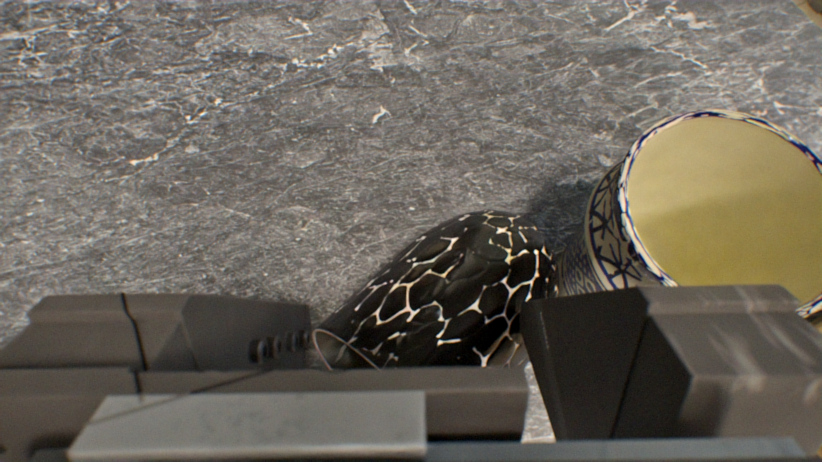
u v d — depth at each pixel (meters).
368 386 0.060
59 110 0.275
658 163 0.187
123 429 0.054
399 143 0.272
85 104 0.277
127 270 0.243
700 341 0.071
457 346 0.157
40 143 0.267
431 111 0.280
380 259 0.248
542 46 0.298
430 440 0.064
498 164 0.269
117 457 0.052
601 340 0.096
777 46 0.302
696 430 0.071
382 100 0.282
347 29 0.300
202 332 0.084
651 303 0.076
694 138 0.173
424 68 0.291
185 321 0.078
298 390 0.059
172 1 0.305
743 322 0.075
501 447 0.058
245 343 0.105
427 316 0.159
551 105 0.283
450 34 0.300
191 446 0.052
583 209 0.260
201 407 0.057
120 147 0.267
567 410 0.119
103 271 0.242
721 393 0.067
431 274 0.171
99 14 0.300
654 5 0.312
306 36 0.297
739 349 0.070
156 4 0.304
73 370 0.063
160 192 0.258
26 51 0.289
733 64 0.297
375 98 0.282
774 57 0.299
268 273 0.244
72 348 0.071
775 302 0.076
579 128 0.278
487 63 0.293
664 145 0.175
